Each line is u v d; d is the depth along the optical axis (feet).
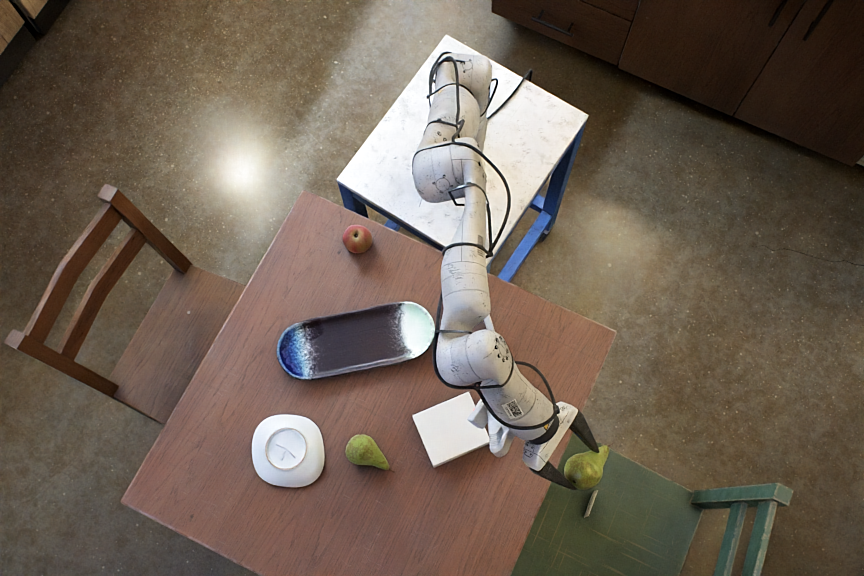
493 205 6.345
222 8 9.637
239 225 8.877
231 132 9.189
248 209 8.928
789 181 8.971
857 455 8.148
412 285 6.075
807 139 8.624
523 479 5.676
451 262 4.157
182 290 7.111
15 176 9.055
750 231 8.813
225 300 7.084
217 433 5.781
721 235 8.803
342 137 9.163
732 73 8.276
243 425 5.795
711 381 8.362
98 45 9.508
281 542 5.573
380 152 6.478
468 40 9.496
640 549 6.486
